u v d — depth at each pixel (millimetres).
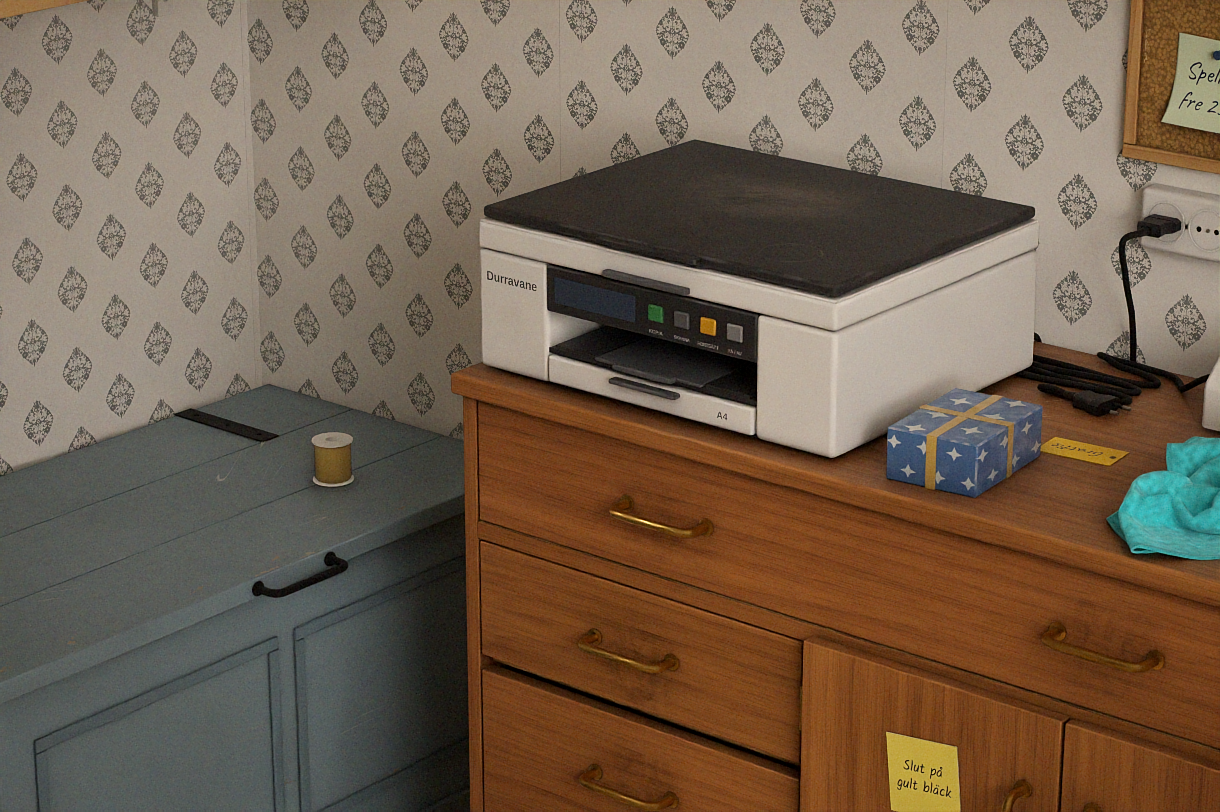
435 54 3578
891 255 2798
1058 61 3033
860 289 2744
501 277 2966
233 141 3794
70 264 3628
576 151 3475
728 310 2792
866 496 2710
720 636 2883
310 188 3774
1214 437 2829
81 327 3663
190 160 3744
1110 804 2617
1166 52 2942
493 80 3530
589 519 2954
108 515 3453
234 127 3791
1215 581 2501
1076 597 2606
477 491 3045
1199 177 2964
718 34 3300
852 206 2954
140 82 3654
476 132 3568
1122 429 2850
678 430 2849
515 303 2964
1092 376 2982
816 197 2985
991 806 2701
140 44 3641
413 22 3588
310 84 3726
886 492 2696
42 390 3636
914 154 3174
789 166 3096
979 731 2688
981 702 2678
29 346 3605
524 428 2979
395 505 3482
